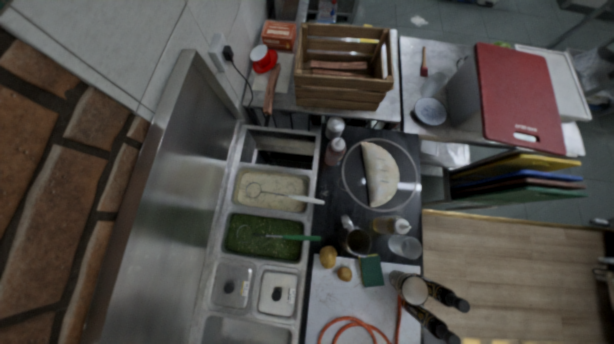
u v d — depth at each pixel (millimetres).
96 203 319
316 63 858
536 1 2331
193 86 495
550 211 1554
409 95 900
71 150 265
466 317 1346
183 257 521
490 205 1144
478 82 679
